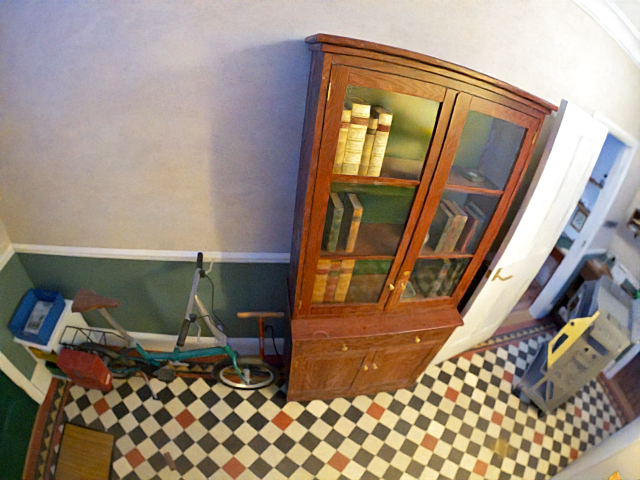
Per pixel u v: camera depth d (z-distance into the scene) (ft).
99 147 3.260
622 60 3.136
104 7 2.201
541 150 4.303
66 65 2.469
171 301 5.166
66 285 4.564
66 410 4.034
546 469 3.978
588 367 4.060
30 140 2.863
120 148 3.348
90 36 2.364
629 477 1.575
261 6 2.668
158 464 3.875
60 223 3.776
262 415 5.247
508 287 5.536
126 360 4.655
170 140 3.447
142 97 3.031
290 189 4.167
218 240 4.500
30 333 3.424
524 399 5.731
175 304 5.227
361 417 5.455
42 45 2.168
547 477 3.794
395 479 4.291
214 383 5.658
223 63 3.008
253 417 5.176
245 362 4.879
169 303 5.192
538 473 3.947
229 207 4.187
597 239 6.403
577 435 4.528
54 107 2.734
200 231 4.350
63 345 3.888
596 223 5.987
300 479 4.213
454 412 5.573
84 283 4.604
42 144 2.966
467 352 7.059
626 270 5.780
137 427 4.369
